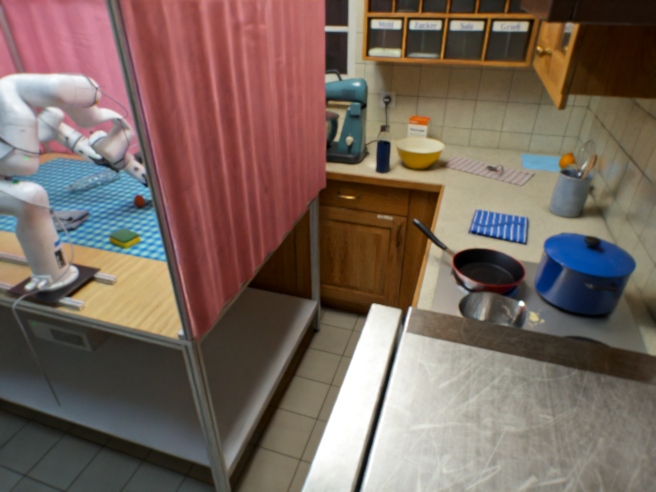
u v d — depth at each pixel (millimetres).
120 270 1376
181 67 867
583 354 438
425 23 1923
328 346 2300
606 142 1732
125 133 1475
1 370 1864
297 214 1666
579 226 1552
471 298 1043
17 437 1838
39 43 2073
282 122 1389
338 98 2022
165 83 823
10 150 1093
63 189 1942
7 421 1907
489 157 2197
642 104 1433
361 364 435
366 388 409
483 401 388
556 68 1218
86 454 1769
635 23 529
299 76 1467
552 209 1636
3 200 1107
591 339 1028
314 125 1700
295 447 1792
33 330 2020
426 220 2033
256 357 1923
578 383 406
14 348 1979
